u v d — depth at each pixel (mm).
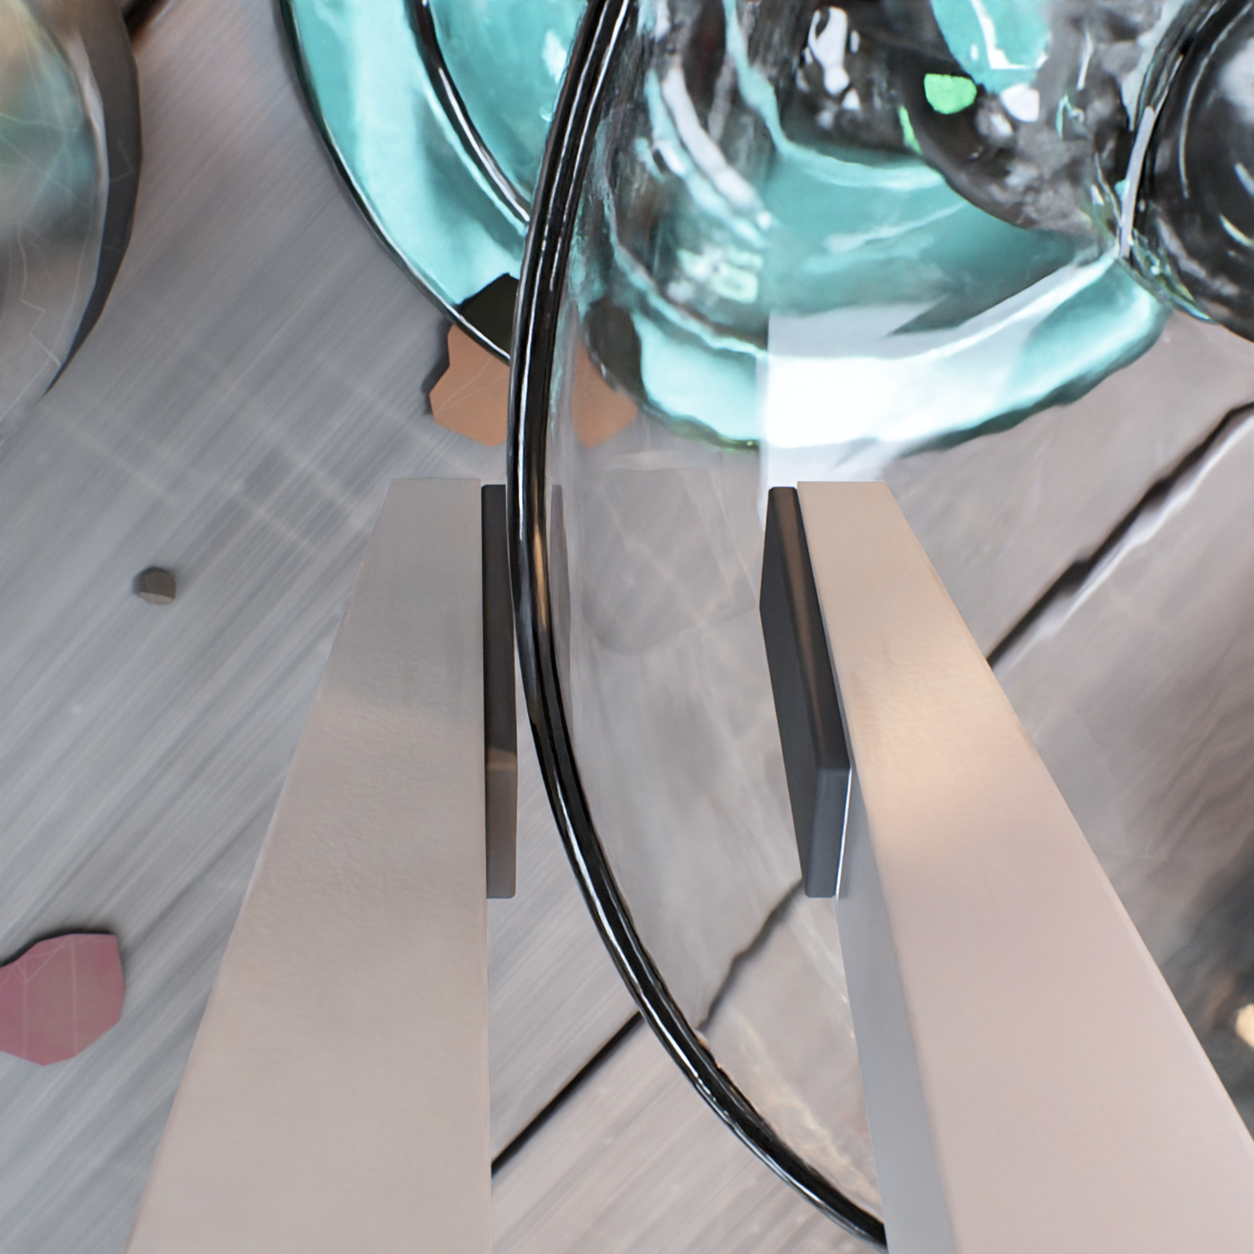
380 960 142
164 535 310
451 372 309
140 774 323
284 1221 126
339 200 298
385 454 314
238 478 310
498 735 162
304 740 159
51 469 302
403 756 158
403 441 314
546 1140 368
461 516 181
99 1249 353
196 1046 136
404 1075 135
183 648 317
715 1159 379
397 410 312
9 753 316
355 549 318
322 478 313
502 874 164
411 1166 129
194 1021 341
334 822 152
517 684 333
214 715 322
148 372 300
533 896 349
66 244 256
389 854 150
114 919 331
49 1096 340
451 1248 125
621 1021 362
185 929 335
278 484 311
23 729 315
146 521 308
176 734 322
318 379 307
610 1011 361
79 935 329
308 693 325
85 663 314
